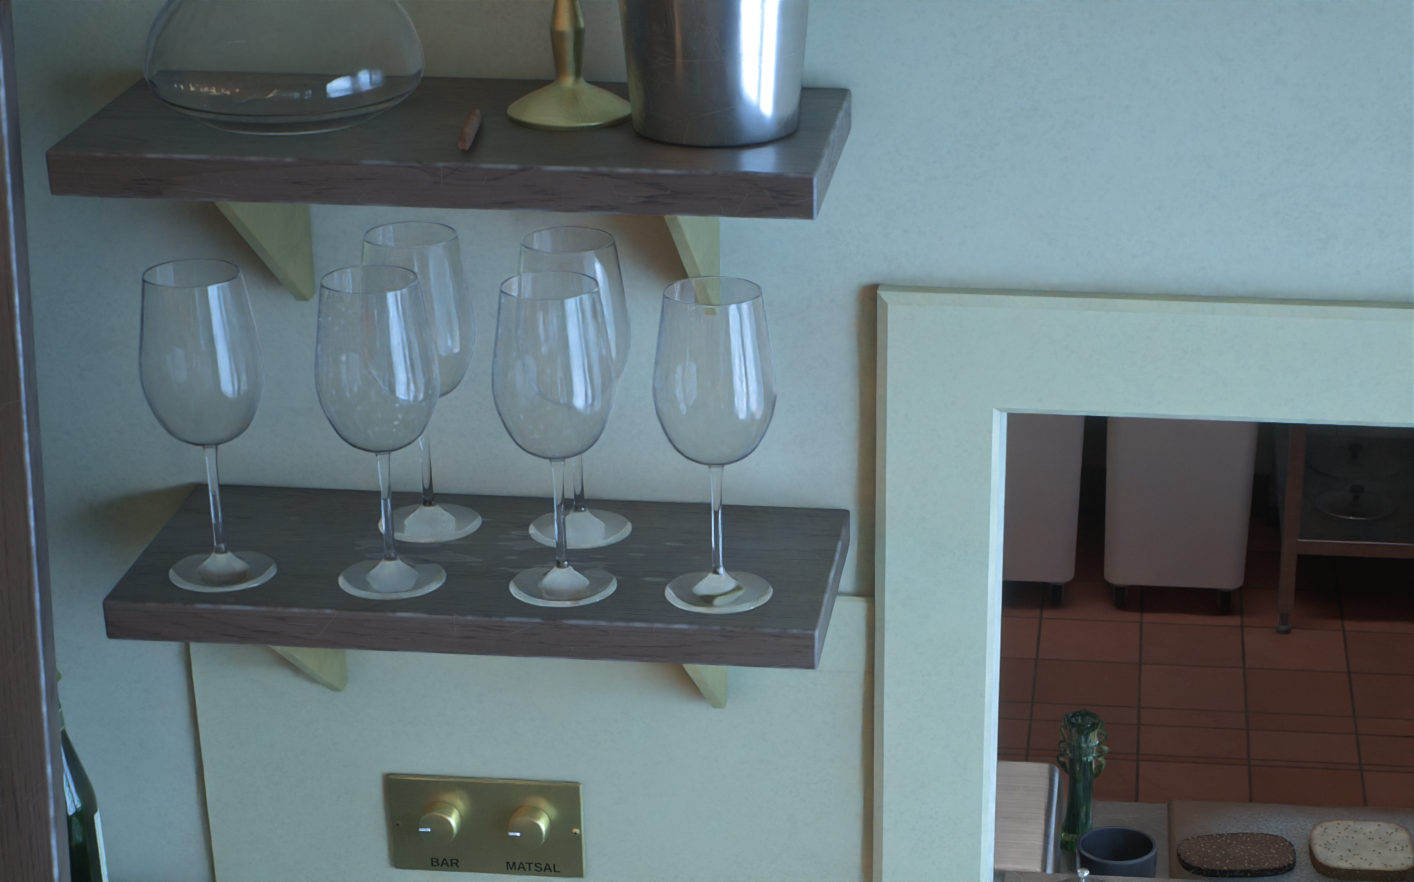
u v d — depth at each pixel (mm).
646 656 2010
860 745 2278
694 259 1989
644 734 2290
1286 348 2087
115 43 2078
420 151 1885
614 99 1961
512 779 2320
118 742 2344
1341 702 5505
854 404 2154
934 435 2144
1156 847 2868
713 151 1889
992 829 2395
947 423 2140
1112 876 2610
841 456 2174
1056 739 5357
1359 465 6005
